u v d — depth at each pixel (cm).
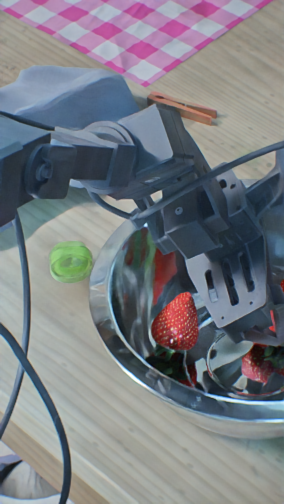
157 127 92.1
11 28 154.6
